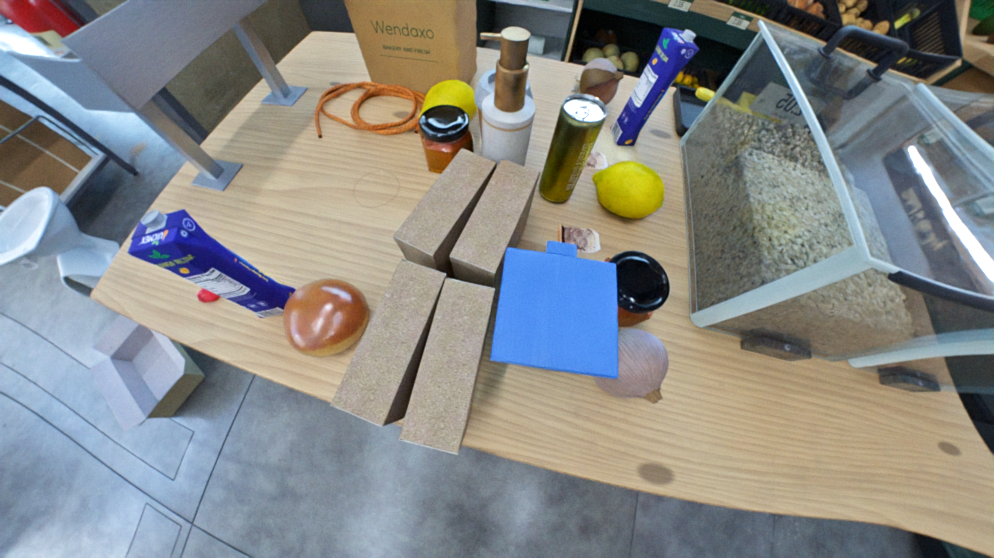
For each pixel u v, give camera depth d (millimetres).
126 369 1007
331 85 497
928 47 974
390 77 468
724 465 265
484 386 296
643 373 233
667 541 874
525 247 363
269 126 453
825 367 304
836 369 302
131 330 1022
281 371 298
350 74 511
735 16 1088
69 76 207
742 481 258
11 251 843
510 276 224
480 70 516
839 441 269
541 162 422
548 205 390
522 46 200
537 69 521
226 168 411
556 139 304
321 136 436
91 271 1115
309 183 401
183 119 1213
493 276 239
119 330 991
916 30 1021
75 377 1027
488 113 252
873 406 282
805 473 258
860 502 240
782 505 246
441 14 357
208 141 441
